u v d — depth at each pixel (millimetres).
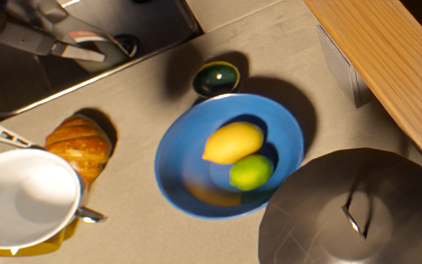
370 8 576
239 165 662
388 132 741
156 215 677
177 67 794
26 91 891
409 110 510
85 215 439
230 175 664
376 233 403
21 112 757
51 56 1015
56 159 444
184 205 633
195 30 835
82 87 775
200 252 653
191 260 648
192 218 675
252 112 722
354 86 652
